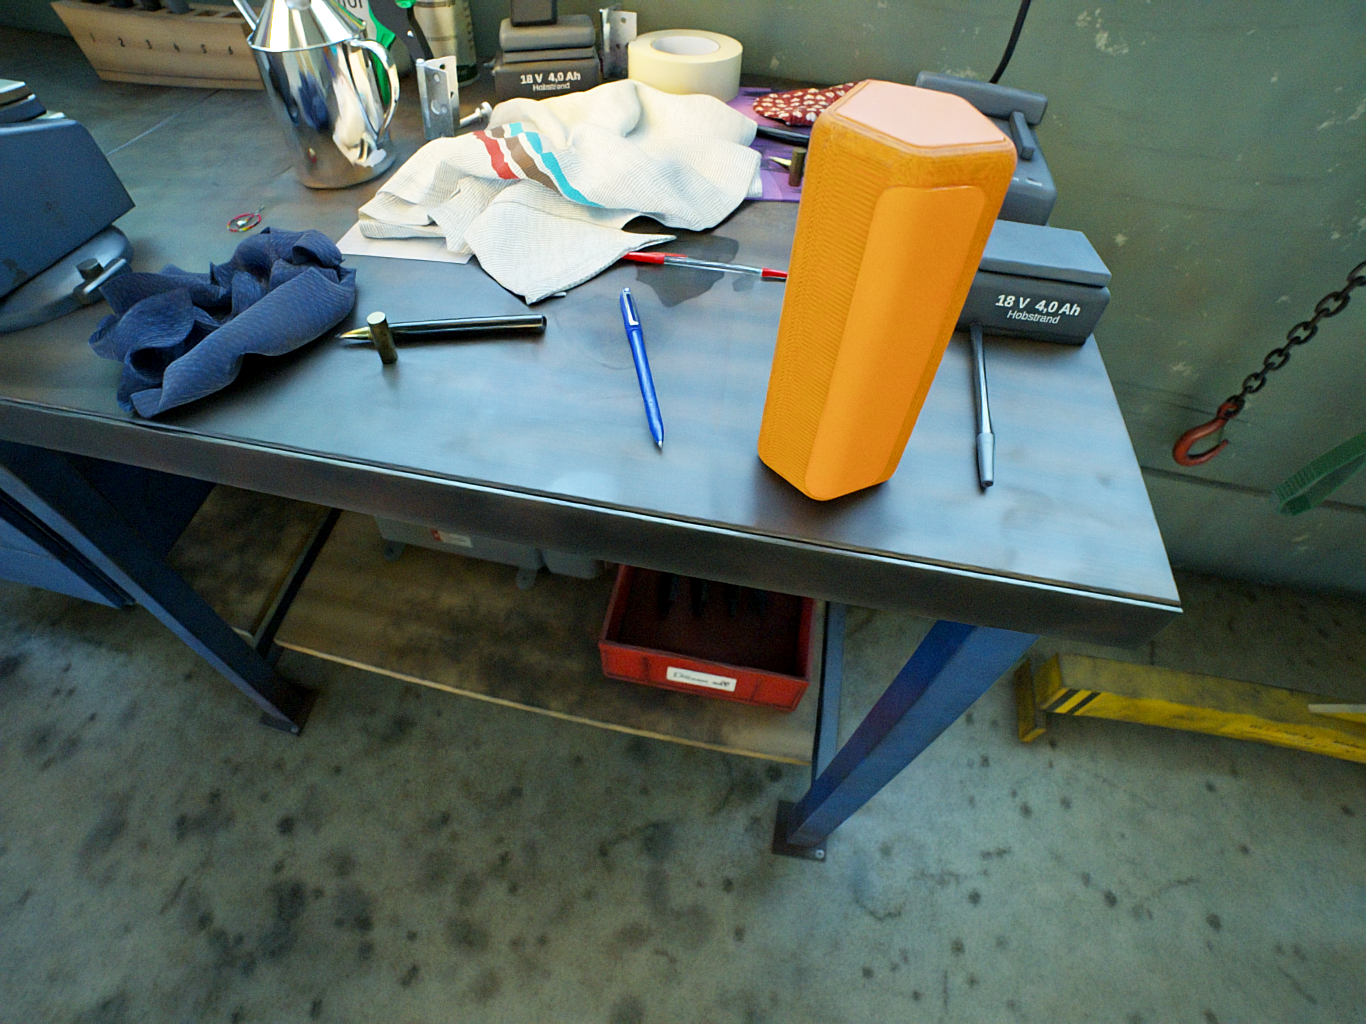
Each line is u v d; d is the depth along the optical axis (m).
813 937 0.960
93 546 0.687
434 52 0.704
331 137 0.541
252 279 0.466
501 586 1.128
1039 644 1.277
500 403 0.404
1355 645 1.279
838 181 0.235
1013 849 1.037
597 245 0.508
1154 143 0.771
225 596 1.094
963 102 0.243
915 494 0.369
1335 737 1.006
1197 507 1.239
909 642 1.280
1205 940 0.948
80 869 0.970
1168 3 0.666
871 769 0.699
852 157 0.225
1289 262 0.844
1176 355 0.996
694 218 0.511
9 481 0.597
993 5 0.701
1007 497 0.369
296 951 0.917
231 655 0.949
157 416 0.395
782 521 0.355
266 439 0.383
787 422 0.336
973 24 0.720
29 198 0.443
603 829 1.060
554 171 0.504
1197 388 1.032
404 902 0.972
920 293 0.255
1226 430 1.082
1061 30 0.704
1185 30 0.680
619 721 0.992
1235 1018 0.892
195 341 0.438
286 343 0.412
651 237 0.509
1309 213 0.793
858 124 0.222
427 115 0.620
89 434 0.411
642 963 0.935
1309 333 0.840
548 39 0.651
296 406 0.401
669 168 0.515
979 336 0.439
